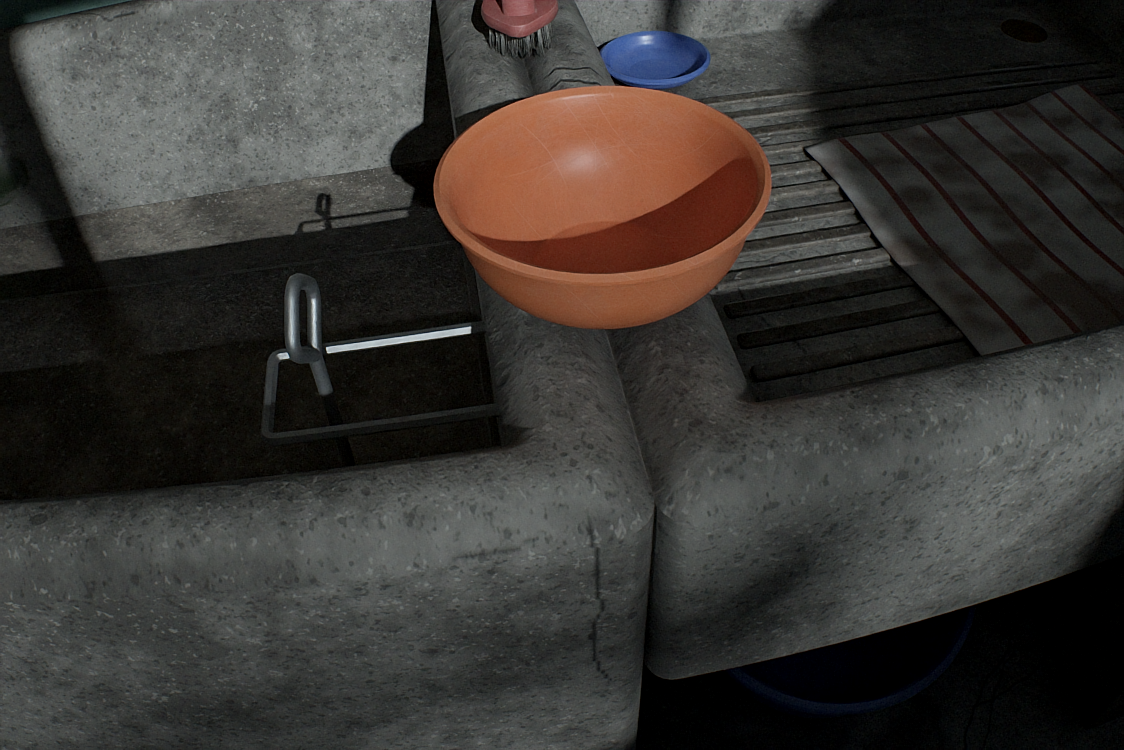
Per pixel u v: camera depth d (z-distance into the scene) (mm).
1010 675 1062
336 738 514
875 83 888
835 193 759
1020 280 640
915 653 1104
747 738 1067
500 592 422
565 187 556
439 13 865
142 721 486
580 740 551
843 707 952
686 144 530
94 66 944
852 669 1116
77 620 411
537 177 553
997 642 1105
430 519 406
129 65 950
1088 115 806
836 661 1130
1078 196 710
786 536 423
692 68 934
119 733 496
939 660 976
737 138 491
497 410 537
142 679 452
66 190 1033
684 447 421
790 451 410
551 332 487
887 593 480
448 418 537
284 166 1049
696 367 456
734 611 464
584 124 550
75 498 433
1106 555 510
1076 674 1000
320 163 1052
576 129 552
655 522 426
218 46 950
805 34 992
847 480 408
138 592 400
